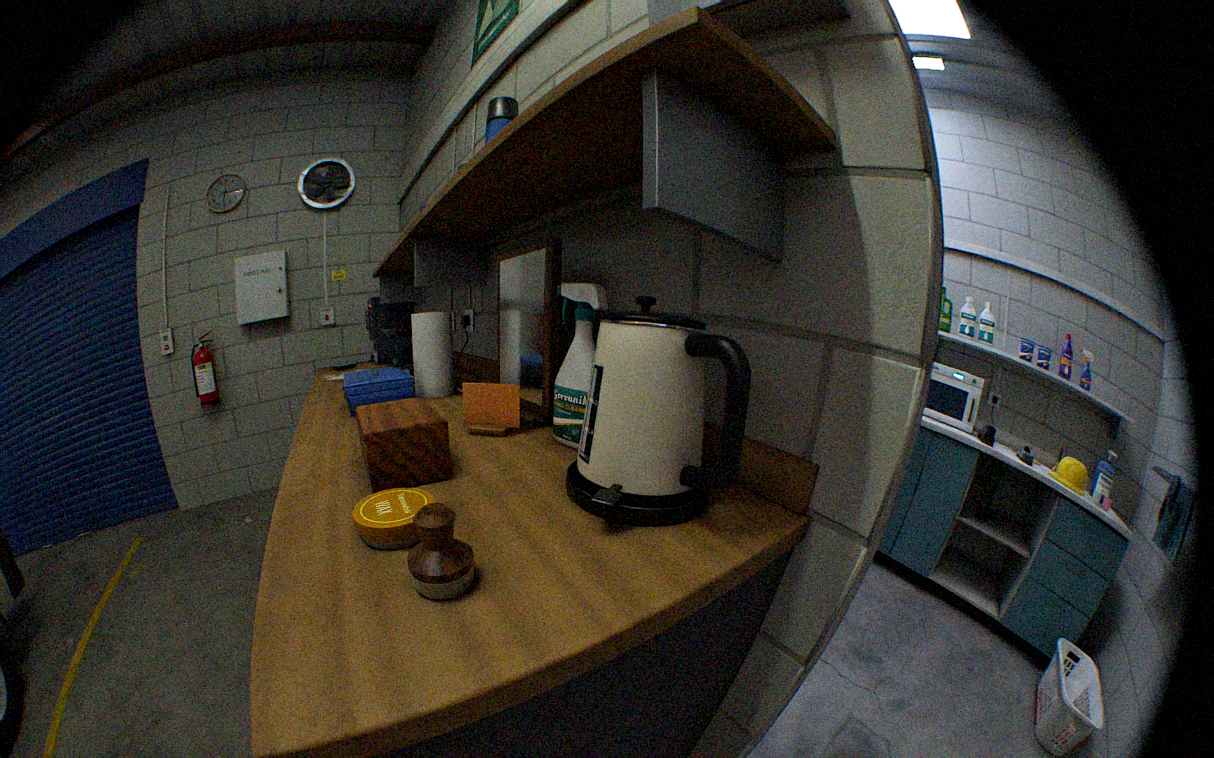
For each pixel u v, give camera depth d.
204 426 1.999
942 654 1.065
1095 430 0.558
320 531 0.378
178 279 1.494
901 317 0.277
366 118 1.665
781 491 0.455
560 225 0.752
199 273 1.574
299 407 2.373
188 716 0.799
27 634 0.595
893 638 1.228
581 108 0.294
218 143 1.174
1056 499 0.713
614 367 0.380
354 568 0.326
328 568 0.322
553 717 0.300
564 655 0.252
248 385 2.100
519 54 0.645
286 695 0.193
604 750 0.406
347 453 0.600
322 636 0.247
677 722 0.517
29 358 0.827
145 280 1.329
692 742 0.667
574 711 0.315
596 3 0.375
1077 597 0.550
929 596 1.429
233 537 1.842
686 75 0.202
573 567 0.344
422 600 0.295
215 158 1.227
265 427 2.279
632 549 0.371
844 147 0.241
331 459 0.574
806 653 0.466
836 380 0.371
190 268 1.517
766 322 0.433
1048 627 0.705
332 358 2.375
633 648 0.318
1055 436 0.861
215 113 1.009
